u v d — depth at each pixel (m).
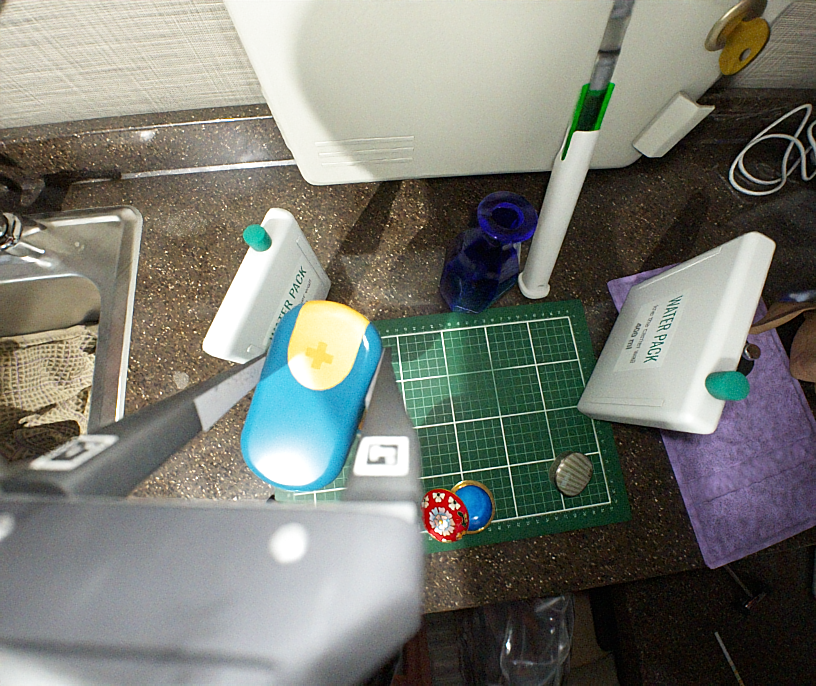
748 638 0.394
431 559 0.251
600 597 0.486
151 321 0.287
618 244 0.321
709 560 0.253
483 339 0.290
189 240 0.306
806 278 0.320
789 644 0.393
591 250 0.318
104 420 0.260
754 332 0.293
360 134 0.202
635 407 0.204
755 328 0.285
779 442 0.277
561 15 0.143
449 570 0.249
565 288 0.308
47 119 0.263
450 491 0.244
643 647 0.389
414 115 0.192
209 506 0.056
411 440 0.080
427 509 0.241
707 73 0.178
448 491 0.244
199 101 0.268
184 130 0.276
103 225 0.304
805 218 0.338
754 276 0.182
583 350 0.291
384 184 0.327
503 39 0.152
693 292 0.212
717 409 0.164
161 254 0.302
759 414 0.282
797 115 0.323
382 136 0.206
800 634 0.396
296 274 0.216
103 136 0.271
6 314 0.354
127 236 0.299
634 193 0.336
